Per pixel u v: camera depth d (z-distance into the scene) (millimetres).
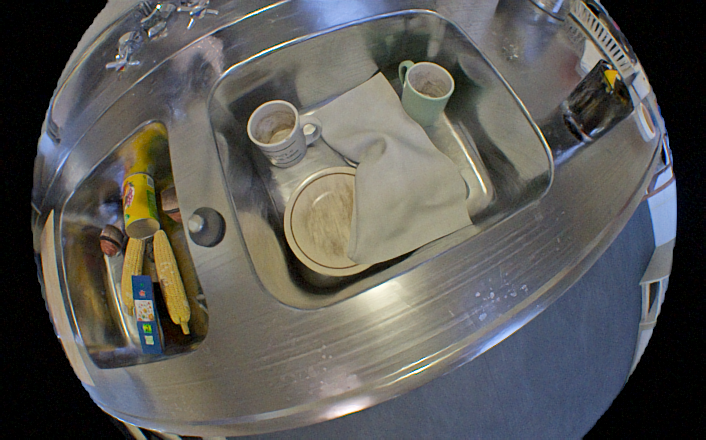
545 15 378
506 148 396
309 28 353
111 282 442
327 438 981
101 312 370
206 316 436
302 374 257
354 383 254
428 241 446
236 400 249
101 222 454
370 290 276
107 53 240
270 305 274
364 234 416
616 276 1080
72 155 334
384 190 428
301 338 266
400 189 427
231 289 278
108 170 358
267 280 302
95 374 236
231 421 239
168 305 396
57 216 306
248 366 259
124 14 163
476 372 1037
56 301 261
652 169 292
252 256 295
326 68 434
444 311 268
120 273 453
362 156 481
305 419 240
